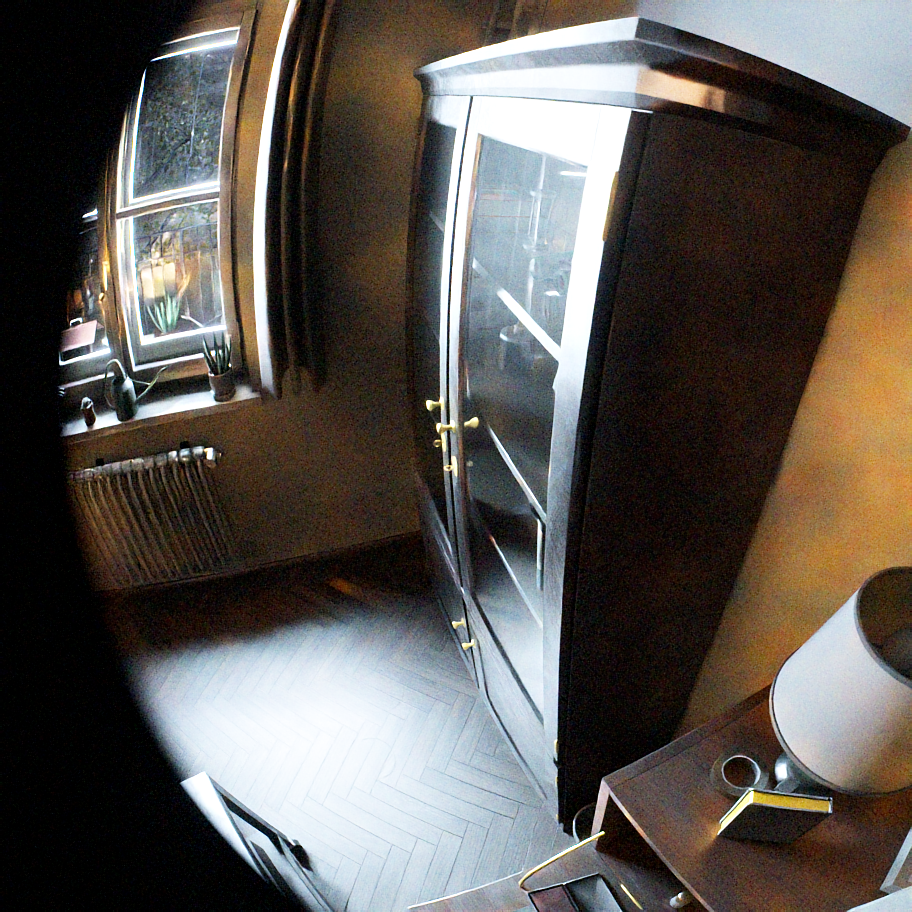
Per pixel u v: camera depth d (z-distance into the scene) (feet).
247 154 3.365
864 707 1.338
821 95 1.540
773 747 2.123
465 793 4.095
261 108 3.226
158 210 3.000
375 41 3.693
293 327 4.143
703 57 1.230
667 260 1.662
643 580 2.508
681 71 1.276
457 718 4.875
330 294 4.778
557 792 3.420
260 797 2.787
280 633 4.737
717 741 2.103
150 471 3.409
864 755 1.346
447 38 4.179
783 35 2.346
